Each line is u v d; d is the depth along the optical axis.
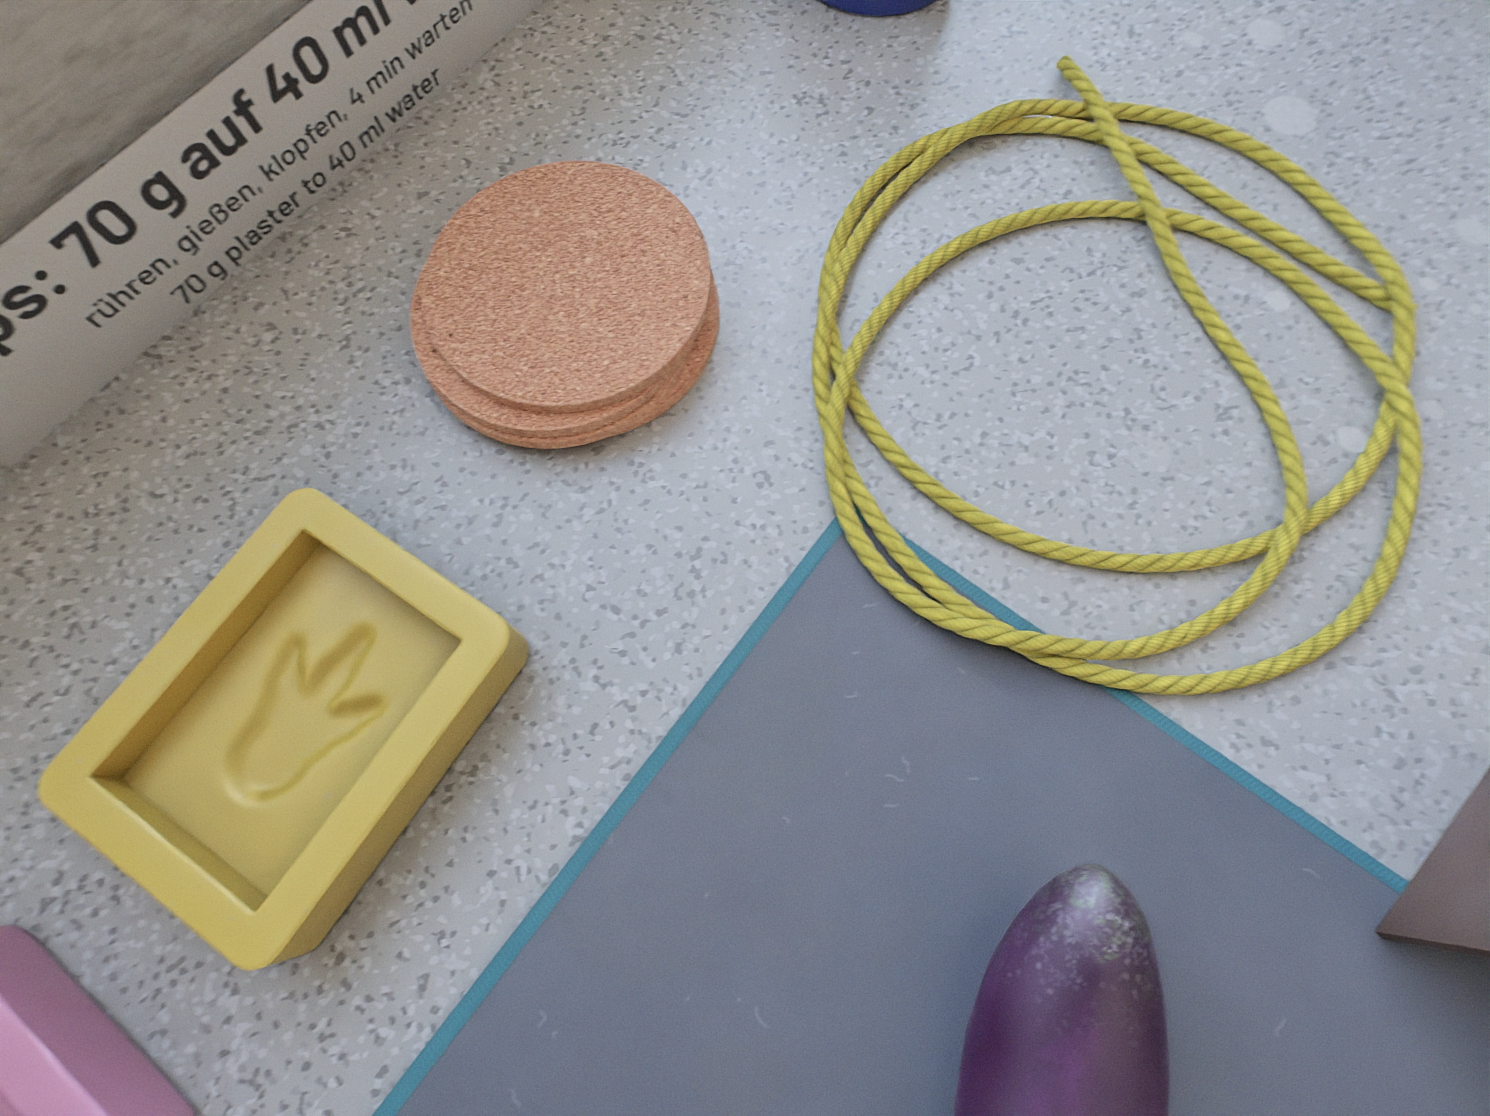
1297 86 0.339
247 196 0.305
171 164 0.277
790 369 0.302
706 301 0.284
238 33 0.288
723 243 0.319
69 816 0.230
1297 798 0.253
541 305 0.284
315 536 0.256
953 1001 0.235
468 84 0.347
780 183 0.328
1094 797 0.251
